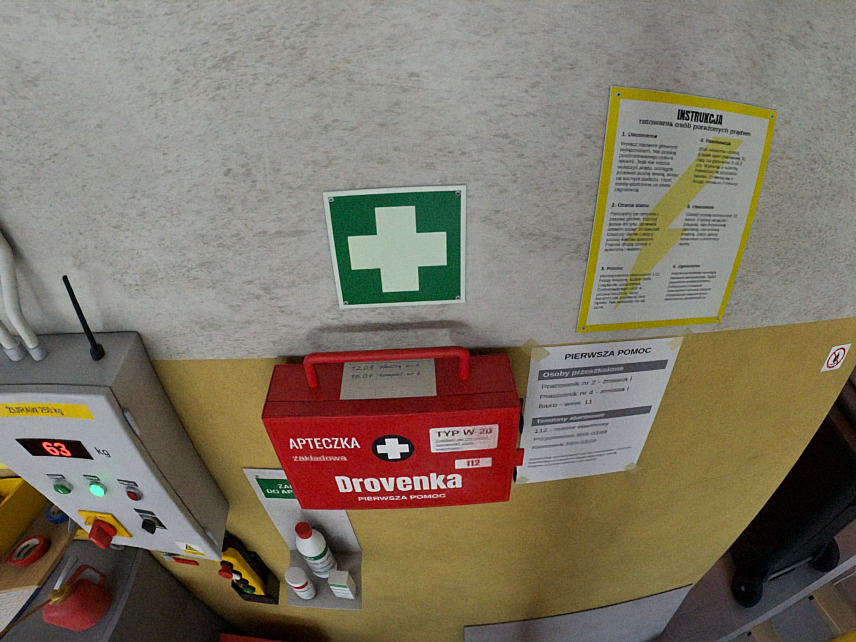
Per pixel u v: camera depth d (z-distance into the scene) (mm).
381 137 439
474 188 481
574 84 429
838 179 512
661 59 418
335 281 520
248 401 612
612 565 1067
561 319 589
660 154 476
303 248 495
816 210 538
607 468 790
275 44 370
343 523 804
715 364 676
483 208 494
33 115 349
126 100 364
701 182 499
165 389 585
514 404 521
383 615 1131
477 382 547
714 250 554
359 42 384
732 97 444
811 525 1240
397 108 425
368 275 521
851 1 376
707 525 1025
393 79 408
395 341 580
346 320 554
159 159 410
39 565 597
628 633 1415
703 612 1561
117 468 497
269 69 383
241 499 748
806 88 438
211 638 1062
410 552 896
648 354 642
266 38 365
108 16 314
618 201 503
